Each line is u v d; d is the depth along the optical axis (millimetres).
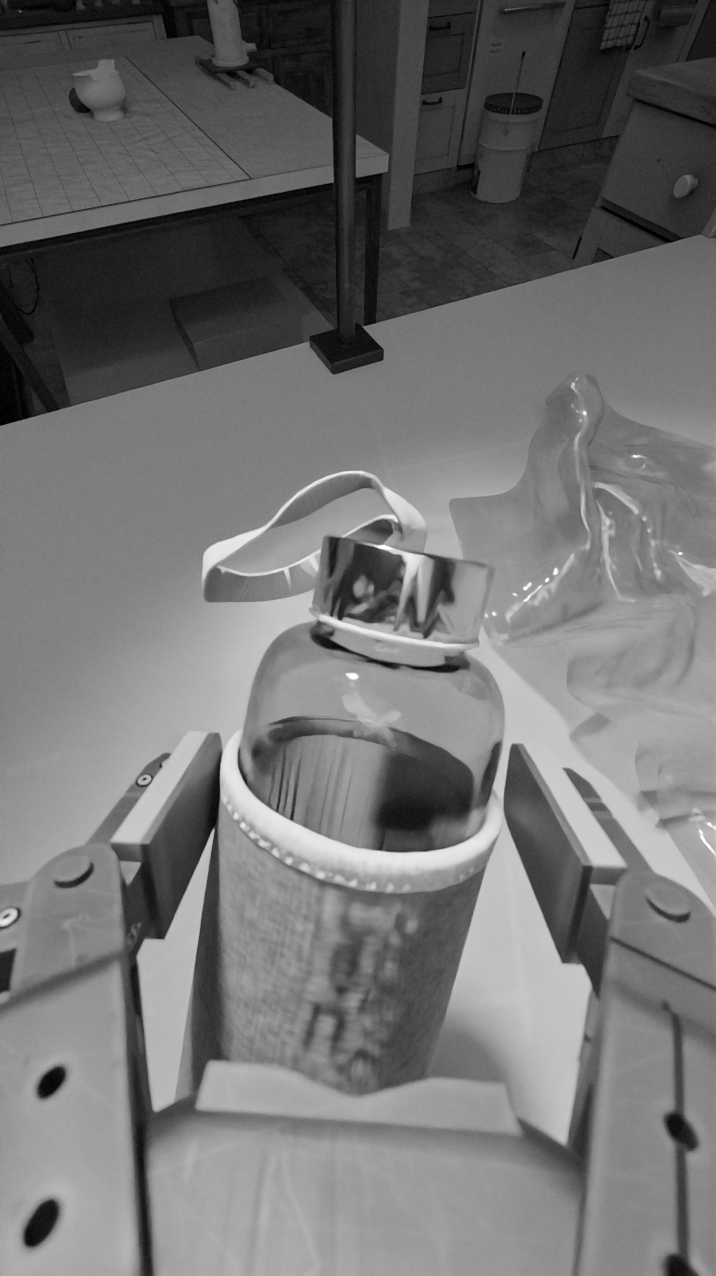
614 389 441
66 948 56
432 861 84
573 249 2500
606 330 495
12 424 429
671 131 901
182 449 407
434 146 2760
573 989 210
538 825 89
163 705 284
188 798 90
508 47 2536
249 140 1195
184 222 1067
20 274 2457
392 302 2238
